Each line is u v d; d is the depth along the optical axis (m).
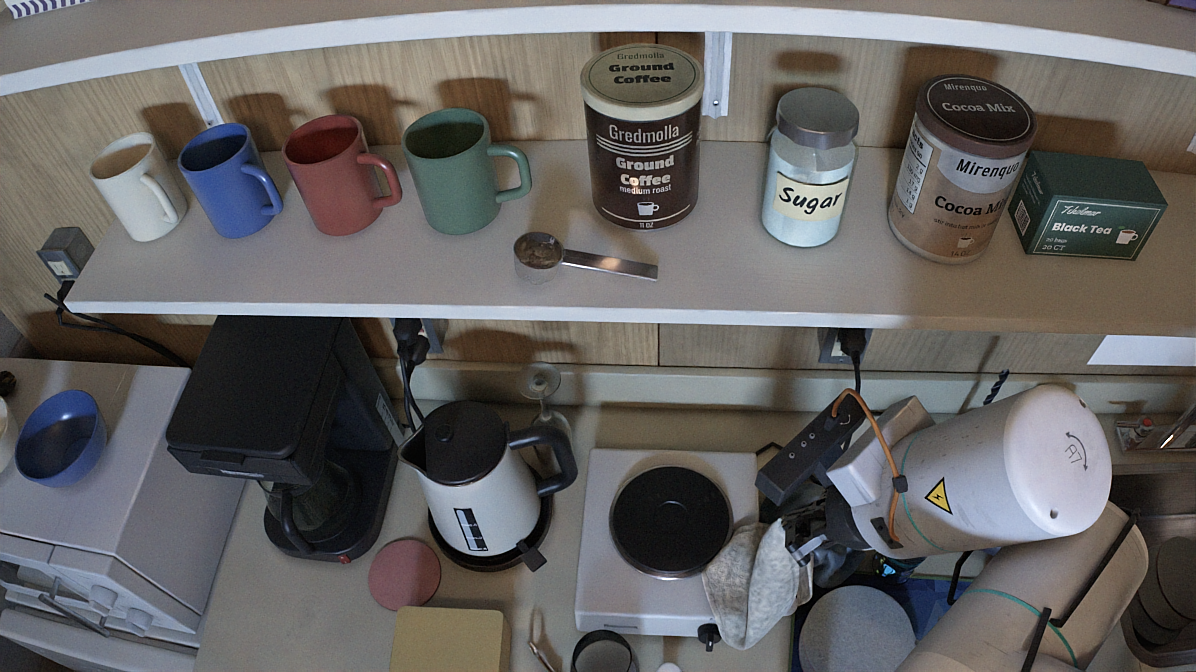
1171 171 0.728
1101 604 0.401
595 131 0.625
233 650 0.940
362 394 0.981
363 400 0.987
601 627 0.924
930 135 0.572
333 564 1.022
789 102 0.598
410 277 0.675
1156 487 1.049
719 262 0.665
